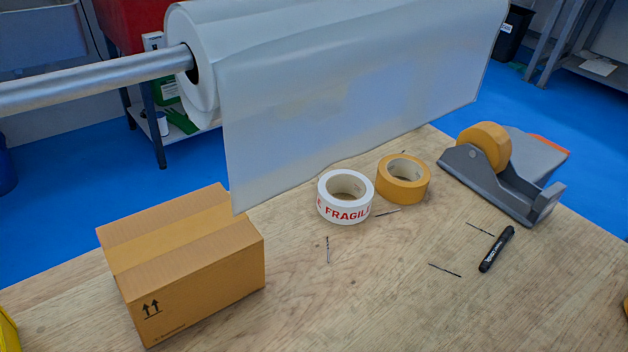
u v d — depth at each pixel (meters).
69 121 2.416
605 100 3.245
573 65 3.282
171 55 0.374
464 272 0.723
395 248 0.755
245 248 0.582
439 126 2.777
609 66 3.302
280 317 0.633
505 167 0.877
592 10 3.476
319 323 0.629
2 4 1.871
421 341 0.618
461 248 0.765
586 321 0.664
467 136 0.877
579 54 3.454
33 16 1.663
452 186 0.901
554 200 0.796
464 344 0.619
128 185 2.130
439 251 0.756
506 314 0.663
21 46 1.695
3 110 0.309
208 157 2.352
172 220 0.610
